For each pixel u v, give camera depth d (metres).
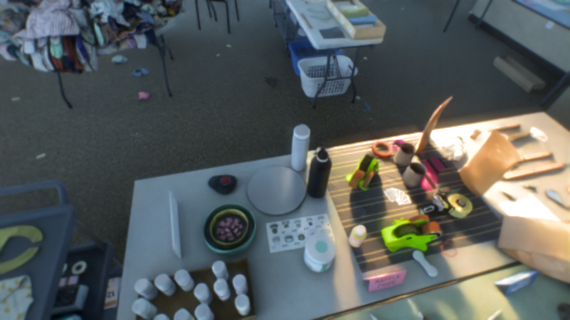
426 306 0.992
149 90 2.969
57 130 2.536
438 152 1.489
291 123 2.698
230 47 3.624
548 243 1.048
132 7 2.190
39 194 2.090
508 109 2.949
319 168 1.119
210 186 1.291
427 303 0.999
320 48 2.262
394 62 3.506
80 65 1.983
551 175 1.410
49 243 1.034
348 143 2.544
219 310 0.959
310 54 3.571
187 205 1.230
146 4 2.351
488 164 1.226
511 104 3.009
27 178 2.181
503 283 1.013
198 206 1.229
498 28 3.990
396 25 4.218
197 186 1.298
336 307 0.981
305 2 2.764
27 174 2.206
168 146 2.450
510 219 1.194
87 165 2.284
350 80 2.707
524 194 1.327
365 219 1.212
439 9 4.680
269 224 1.182
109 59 3.344
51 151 2.370
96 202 2.061
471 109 2.930
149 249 1.096
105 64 3.270
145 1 2.324
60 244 0.996
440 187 1.266
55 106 2.752
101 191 2.124
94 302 1.205
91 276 1.274
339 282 1.036
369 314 0.969
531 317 0.979
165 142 2.480
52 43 1.898
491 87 3.209
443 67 3.465
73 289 1.213
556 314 0.988
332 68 3.249
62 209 1.100
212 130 2.599
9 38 1.962
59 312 1.153
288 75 3.240
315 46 2.265
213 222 1.147
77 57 2.001
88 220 1.964
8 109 2.701
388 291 1.021
